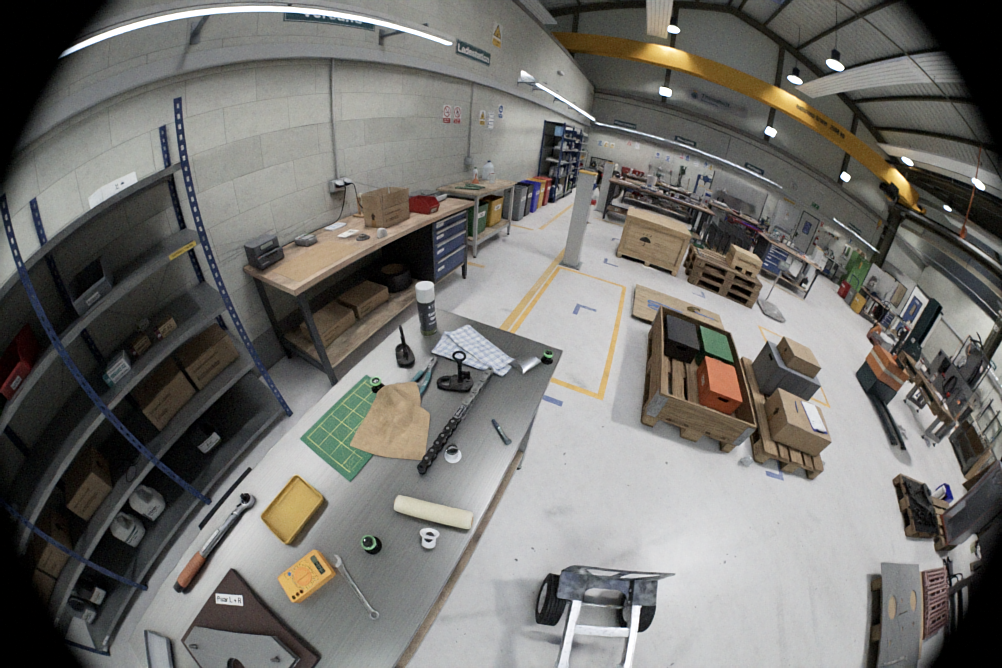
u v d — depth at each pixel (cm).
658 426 190.9
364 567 47.5
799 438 149.4
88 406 40.1
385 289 237.2
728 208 709.6
